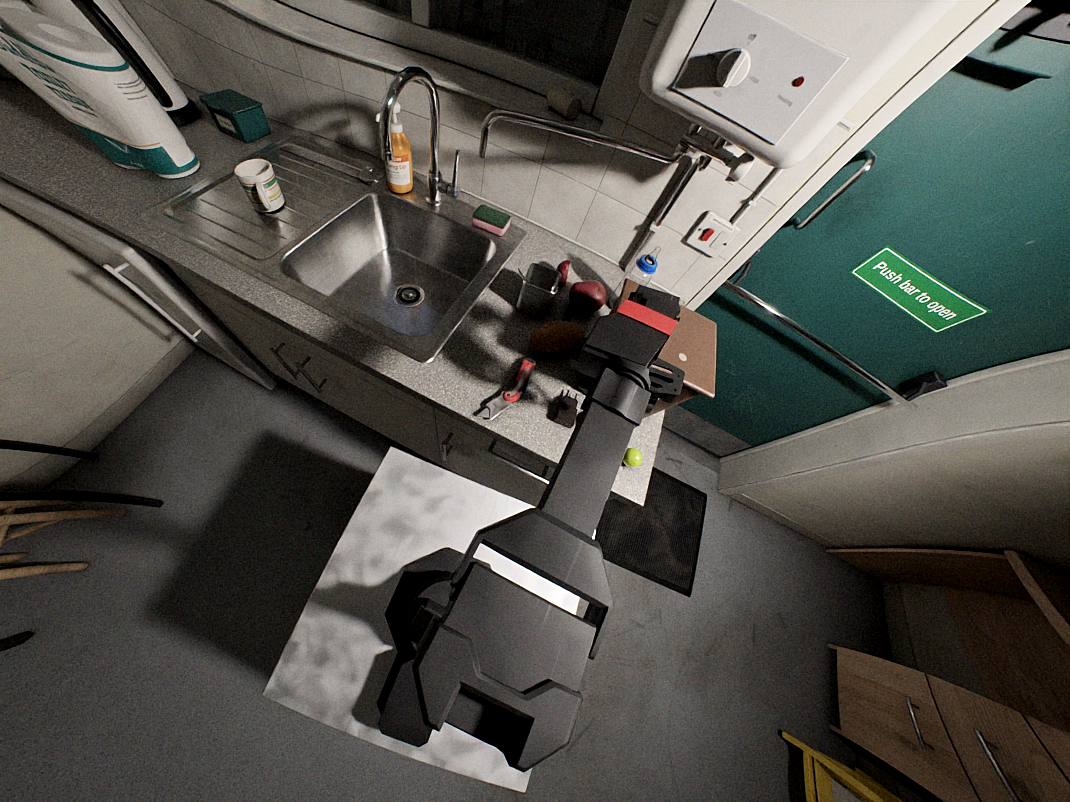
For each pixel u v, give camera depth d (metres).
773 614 1.390
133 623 0.867
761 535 1.569
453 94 0.610
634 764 1.016
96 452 1.042
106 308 0.917
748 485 1.435
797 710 1.207
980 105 0.442
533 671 0.154
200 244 0.561
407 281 0.848
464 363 0.582
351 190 0.733
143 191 0.593
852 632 1.430
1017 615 1.160
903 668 1.083
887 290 0.696
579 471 0.215
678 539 1.455
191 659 0.869
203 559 1.003
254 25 0.609
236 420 1.244
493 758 0.424
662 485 1.562
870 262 0.669
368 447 1.334
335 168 0.755
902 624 1.438
